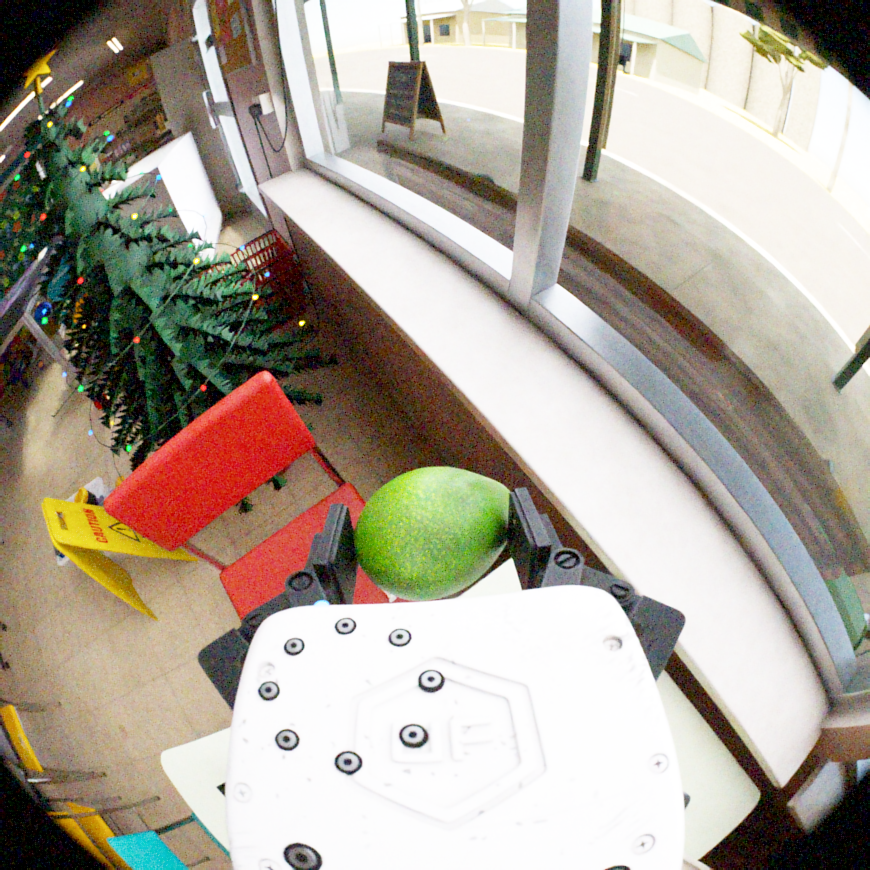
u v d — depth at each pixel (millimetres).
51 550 1154
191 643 1021
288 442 599
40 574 1076
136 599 992
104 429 1499
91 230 408
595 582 114
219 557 1185
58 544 612
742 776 224
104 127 2851
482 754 52
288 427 580
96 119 2529
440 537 139
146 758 713
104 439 1467
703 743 288
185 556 1121
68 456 1433
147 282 586
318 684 68
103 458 1411
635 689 60
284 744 52
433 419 1199
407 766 50
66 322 439
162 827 247
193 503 533
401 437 1383
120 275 518
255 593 688
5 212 677
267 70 602
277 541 743
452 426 1067
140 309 595
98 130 2787
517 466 820
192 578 1143
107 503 416
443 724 59
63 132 197
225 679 84
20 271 1125
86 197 358
